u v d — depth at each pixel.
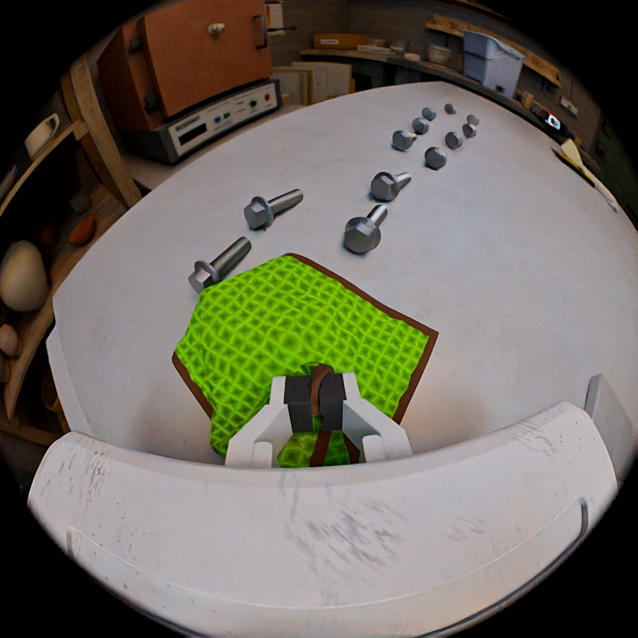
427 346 0.146
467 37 0.480
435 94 0.446
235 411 0.122
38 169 0.367
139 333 0.158
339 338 0.138
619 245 0.211
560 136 0.507
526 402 0.125
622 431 0.072
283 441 0.087
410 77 0.851
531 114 0.551
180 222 0.209
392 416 0.127
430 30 0.717
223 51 0.377
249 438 0.070
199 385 0.138
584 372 0.126
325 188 0.219
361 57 0.855
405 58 0.746
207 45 0.327
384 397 0.132
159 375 0.144
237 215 0.207
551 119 0.474
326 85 0.886
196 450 0.123
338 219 0.199
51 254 0.539
